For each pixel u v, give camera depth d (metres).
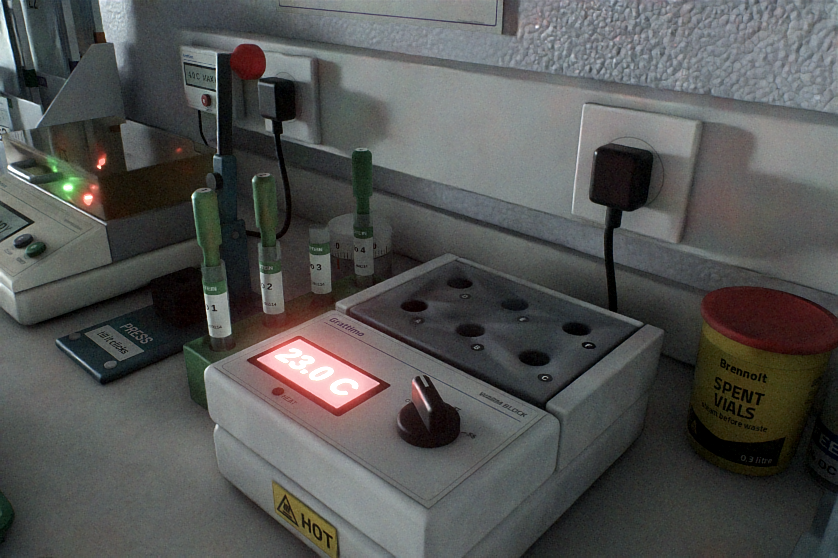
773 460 0.415
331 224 0.635
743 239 0.448
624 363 0.382
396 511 0.290
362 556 0.321
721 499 0.405
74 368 0.523
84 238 0.577
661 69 0.495
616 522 0.388
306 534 0.352
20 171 0.625
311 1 0.711
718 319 0.403
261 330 0.487
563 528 0.383
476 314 0.430
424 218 0.679
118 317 0.579
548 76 0.536
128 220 0.601
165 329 0.561
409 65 0.594
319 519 0.337
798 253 0.427
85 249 0.580
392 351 0.392
